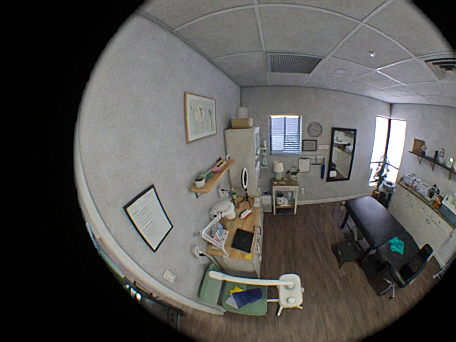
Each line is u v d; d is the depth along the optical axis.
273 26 0.533
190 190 0.790
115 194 0.177
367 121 2.370
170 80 0.501
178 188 0.664
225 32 0.533
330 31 0.524
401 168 2.042
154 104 0.424
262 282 0.415
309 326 0.358
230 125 1.765
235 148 1.595
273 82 1.980
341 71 1.221
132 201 0.267
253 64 1.188
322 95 2.223
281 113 2.327
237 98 2.020
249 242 0.978
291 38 0.684
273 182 2.408
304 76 1.616
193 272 0.528
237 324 0.362
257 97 2.216
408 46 0.285
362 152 2.573
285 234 2.000
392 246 0.781
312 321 0.433
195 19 0.297
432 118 1.034
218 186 1.335
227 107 1.595
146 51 0.216
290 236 1.950
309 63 1.140
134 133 0.315
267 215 2.509
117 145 0.212
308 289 0.949
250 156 1.631
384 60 0.654
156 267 0.243
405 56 0.419
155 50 0.274
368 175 2.786
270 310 0.652
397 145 2.309
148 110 0.388
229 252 0.861
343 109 2.301
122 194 0.220
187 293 0.323
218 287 0.594
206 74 0.924
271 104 2.262
